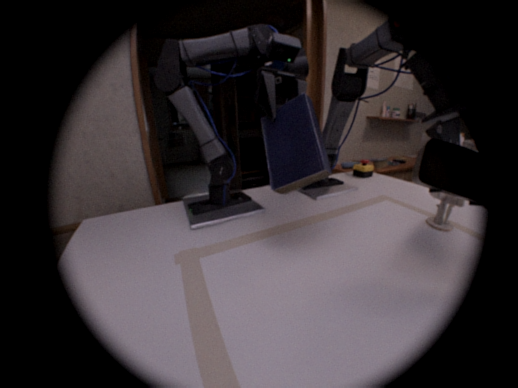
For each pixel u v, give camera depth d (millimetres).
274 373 194
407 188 760
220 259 380
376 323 244
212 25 2181
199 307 276
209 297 294
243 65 2600
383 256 376
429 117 294
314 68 1125
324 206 608
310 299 290
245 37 423
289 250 404
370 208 589
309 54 1078
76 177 711
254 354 214
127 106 728
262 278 333
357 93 506
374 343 218
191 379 183
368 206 603
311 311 270
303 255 388
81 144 684
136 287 306
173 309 271
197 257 385
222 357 210
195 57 430
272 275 339
